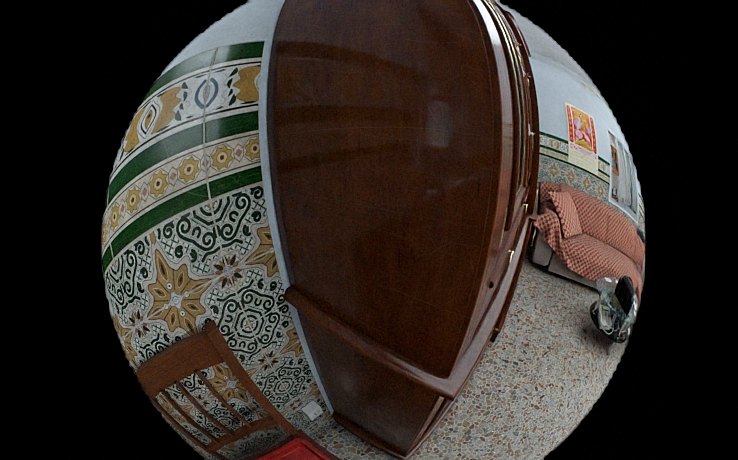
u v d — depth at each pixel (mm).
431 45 165
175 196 278
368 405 582
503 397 968
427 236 265
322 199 356
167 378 240
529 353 1213
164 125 201
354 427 822
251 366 493
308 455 443
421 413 425
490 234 217
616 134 921
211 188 337
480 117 177
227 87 279
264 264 477
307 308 494
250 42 252
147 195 222
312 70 270
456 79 172
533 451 452
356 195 310
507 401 932
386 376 440
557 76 1413
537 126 792
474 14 107
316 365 691
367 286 364
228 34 191
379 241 314
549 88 1662
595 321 1020
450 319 286
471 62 153
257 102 346
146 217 230
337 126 285
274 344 546
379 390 490
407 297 320
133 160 159
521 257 1106
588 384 673
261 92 349
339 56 234
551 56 1100
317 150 325
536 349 1224
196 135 274
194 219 324
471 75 161
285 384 607
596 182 1728
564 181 2130
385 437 665
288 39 267
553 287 1794
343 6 181
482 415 897
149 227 241
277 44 287
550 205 2054
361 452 773
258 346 504
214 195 346
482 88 161
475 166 201
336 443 819
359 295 386
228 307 421
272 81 334
